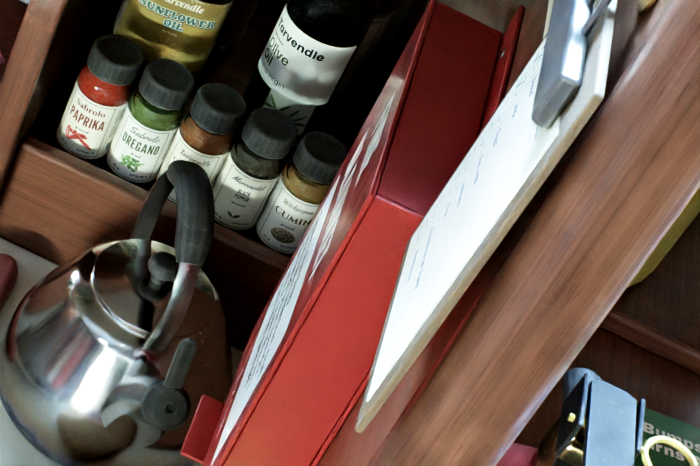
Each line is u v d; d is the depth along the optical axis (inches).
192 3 51.55
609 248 22.12
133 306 46.13
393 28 63.36
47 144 50.96
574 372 31.87
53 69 50.48
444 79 32.64
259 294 52.18
